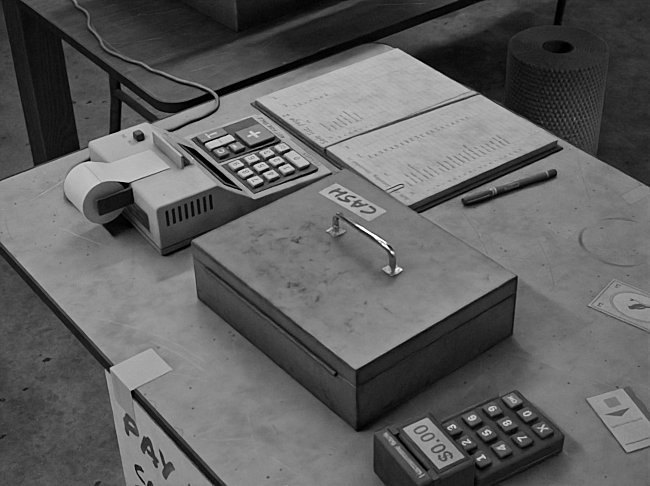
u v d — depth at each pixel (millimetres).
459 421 1216
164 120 1794
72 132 2702
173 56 1966
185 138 1683
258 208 1564
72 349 2493
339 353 1215
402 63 1899
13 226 1575
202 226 1522
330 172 1610
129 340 1380
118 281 1472
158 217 1473
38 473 2208
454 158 1657
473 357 1332
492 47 3576
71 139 2710
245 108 1818
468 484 1149
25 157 3128
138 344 1373
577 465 1202
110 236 1551
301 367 1287
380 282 1310
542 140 1691
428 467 1132
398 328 1245
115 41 2018
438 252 1352
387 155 1668
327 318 1262
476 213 1572
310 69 1916
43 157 2701
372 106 1788
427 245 1364
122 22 2079
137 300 1440
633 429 1239
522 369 1322
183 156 1561
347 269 1331
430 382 1296
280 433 1251
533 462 1190
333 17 2072
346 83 1850
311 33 2023
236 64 1937
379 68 1887
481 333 1319
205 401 1293
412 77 1860
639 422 1247
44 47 2554
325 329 1247
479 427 1209
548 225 1546
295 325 1259
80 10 2124
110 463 2224
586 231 1533
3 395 2383
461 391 1296
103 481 2188
